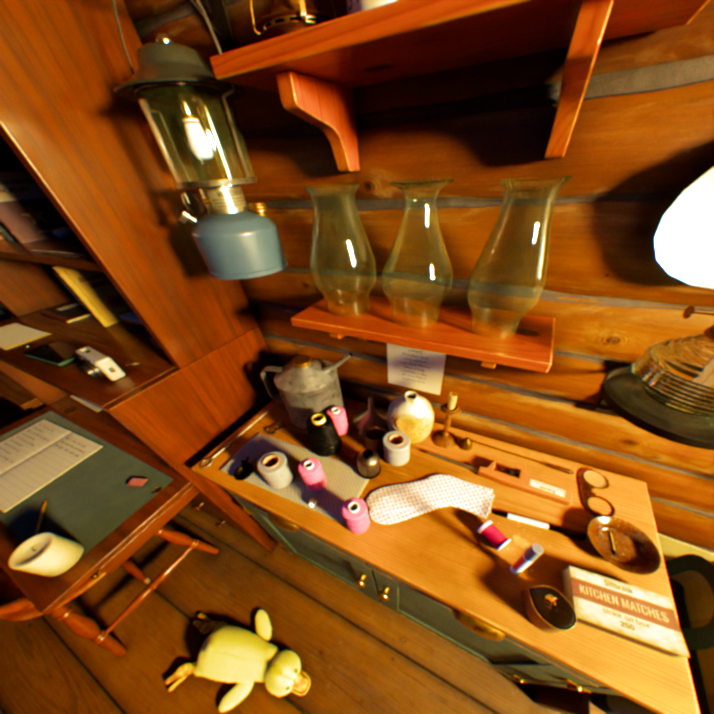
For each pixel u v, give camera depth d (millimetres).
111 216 465
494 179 378
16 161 688
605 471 611
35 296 986
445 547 508
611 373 390
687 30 255
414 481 614
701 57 263
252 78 307
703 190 295
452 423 749
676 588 713
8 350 764
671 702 352
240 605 1095
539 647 399
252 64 281
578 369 505
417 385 699
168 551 1269
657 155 305
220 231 434
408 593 688
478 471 609
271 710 876
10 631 1070
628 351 447
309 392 654
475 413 702
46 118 380
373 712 862
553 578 462
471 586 460
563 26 234
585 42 204
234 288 702
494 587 457
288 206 542
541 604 404
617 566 453
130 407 573
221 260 462
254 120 463
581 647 396
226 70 294
